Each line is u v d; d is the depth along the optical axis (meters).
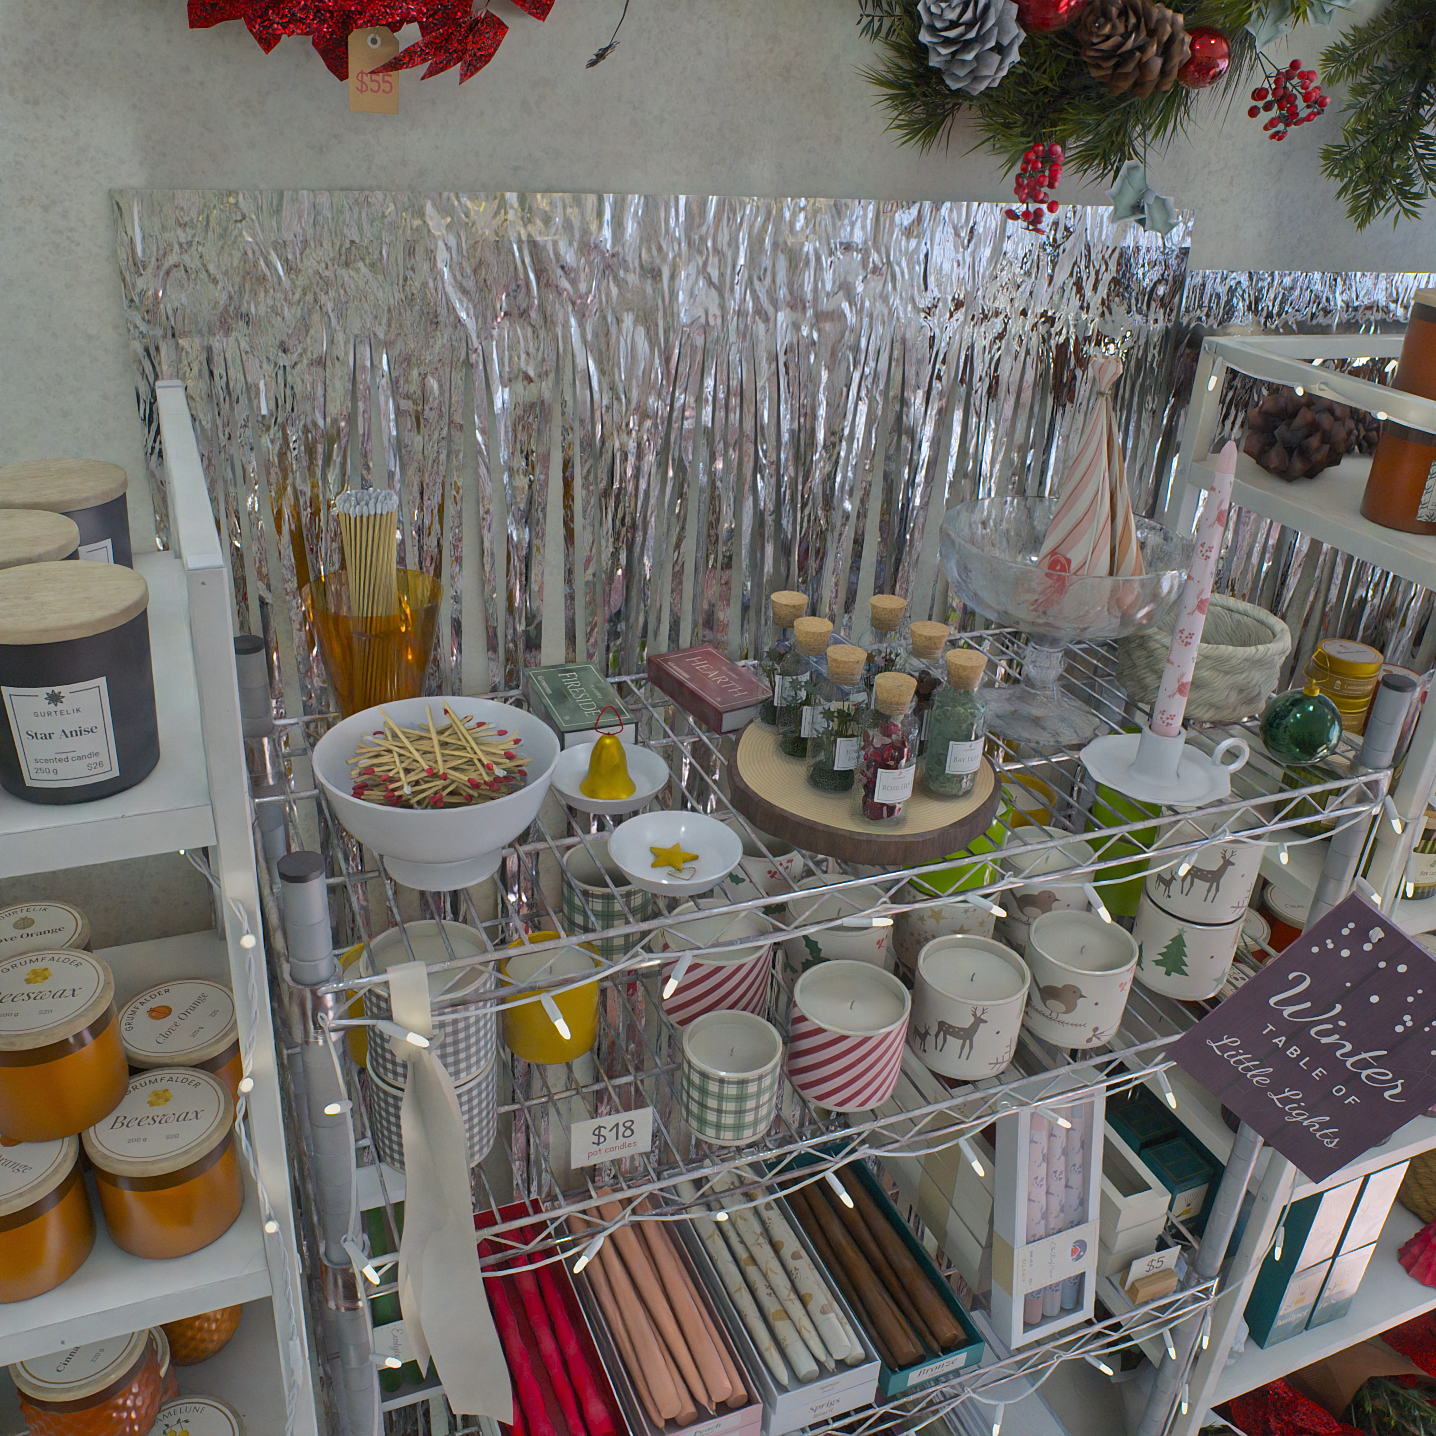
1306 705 1.033
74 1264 0.752
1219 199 1.224
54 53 0.822
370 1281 0.869
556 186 0.983
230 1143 0.779
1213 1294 1.356
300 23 0.799
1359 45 1.141
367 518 0.889
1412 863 1.111
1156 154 1.176
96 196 0.867
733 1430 1.131
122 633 0.585
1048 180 0.990
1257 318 1.293
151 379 0.924
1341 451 1.207
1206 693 1.111
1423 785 1.084
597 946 1.138
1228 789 1.000
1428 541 1.091
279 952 0.777
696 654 1.142
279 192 0.904
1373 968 0.978
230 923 0.647
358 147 0.918
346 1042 1.019
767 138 1.030
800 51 1.010
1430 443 1.073
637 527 1.124
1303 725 1.029
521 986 0.807
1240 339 1.236
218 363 0.937
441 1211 0.830
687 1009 1.062
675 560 1.157
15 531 0.658
